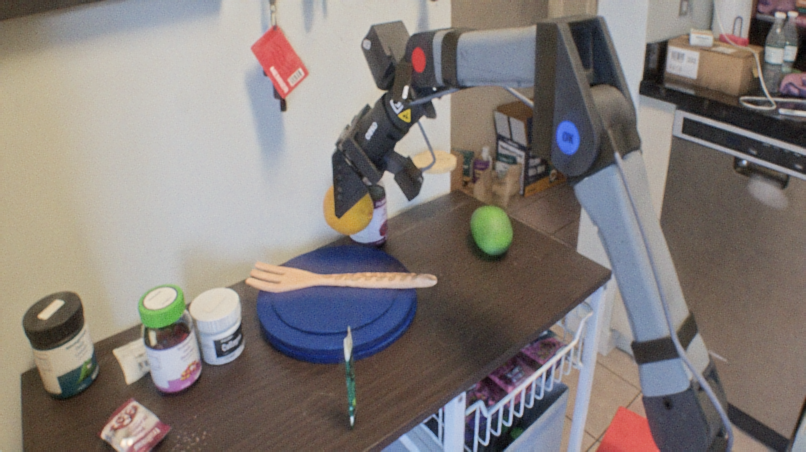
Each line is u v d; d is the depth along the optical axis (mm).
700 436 440
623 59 1655
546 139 501
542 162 3201
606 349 1963
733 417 1622
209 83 772
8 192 624
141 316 605
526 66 519
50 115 638
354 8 898
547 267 870
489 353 698
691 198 1551
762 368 1446
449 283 843
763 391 1455
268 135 859
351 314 734
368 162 742
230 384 660
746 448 1533
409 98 695
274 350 716
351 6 893
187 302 840
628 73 1651
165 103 737
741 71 1420
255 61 810
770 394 1436
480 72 575
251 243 890
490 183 2964
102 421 597
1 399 674
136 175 736
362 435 588
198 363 658
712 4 1868
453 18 2907
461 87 629
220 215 840
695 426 443
